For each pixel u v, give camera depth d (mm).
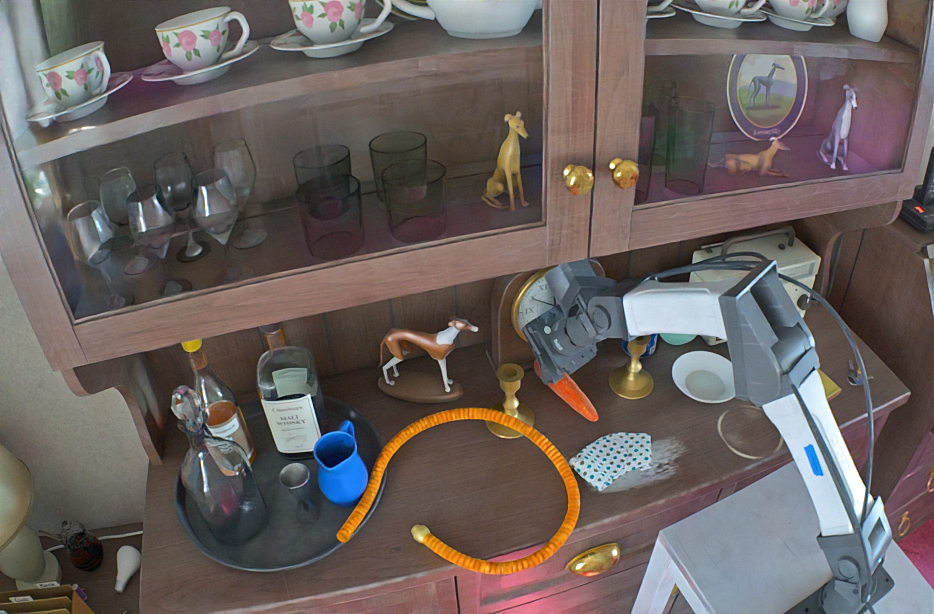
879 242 1226
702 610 727
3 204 530
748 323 617
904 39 805
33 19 625
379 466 918
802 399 582
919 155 854
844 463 606
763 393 630
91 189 820
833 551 614
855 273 1329
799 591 696
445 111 920
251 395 1103
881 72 884
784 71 1015
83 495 1194
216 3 736
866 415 964
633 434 981
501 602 960
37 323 615
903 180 874
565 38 612
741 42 696
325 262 691
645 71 963
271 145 874
